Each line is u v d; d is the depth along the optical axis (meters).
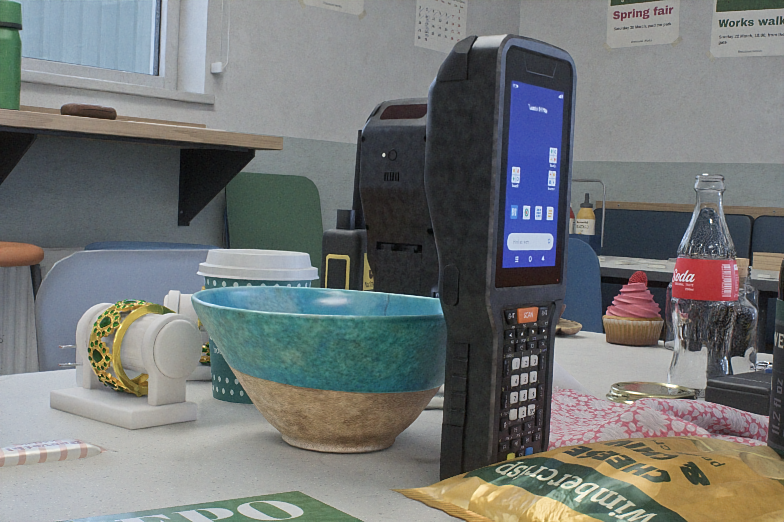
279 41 3.460
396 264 0.832
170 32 3.294
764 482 0.401
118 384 0.681
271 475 0.558
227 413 0.713
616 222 4.092
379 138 0.828
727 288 0.849
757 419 0.648
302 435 0.605
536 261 0.536
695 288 0.850
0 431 0.627
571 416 0.734
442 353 0.591
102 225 3.013
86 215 2.973
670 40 3.999
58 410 0.696
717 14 3.878
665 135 4.017
